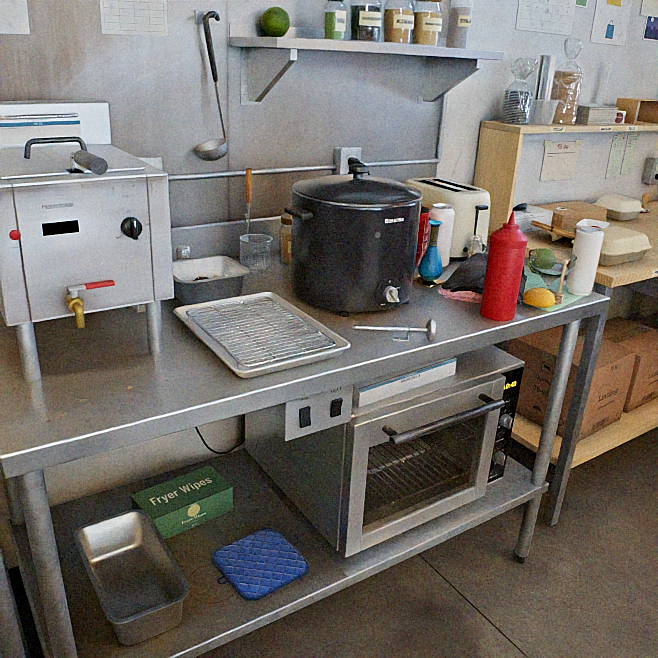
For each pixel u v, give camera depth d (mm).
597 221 2160
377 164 1885
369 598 1824
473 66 1723
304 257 1400
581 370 1923
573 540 2081
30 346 1052
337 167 1809
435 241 1584
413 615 1774
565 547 2049
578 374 1935
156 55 1455
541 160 2313
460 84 1981
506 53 2039
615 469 2459
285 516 1688
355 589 1853
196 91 1536
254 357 1198
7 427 945
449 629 1733
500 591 1867
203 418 1045
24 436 927
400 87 1856
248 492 1772
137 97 1465
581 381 1930
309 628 1717
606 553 2029
